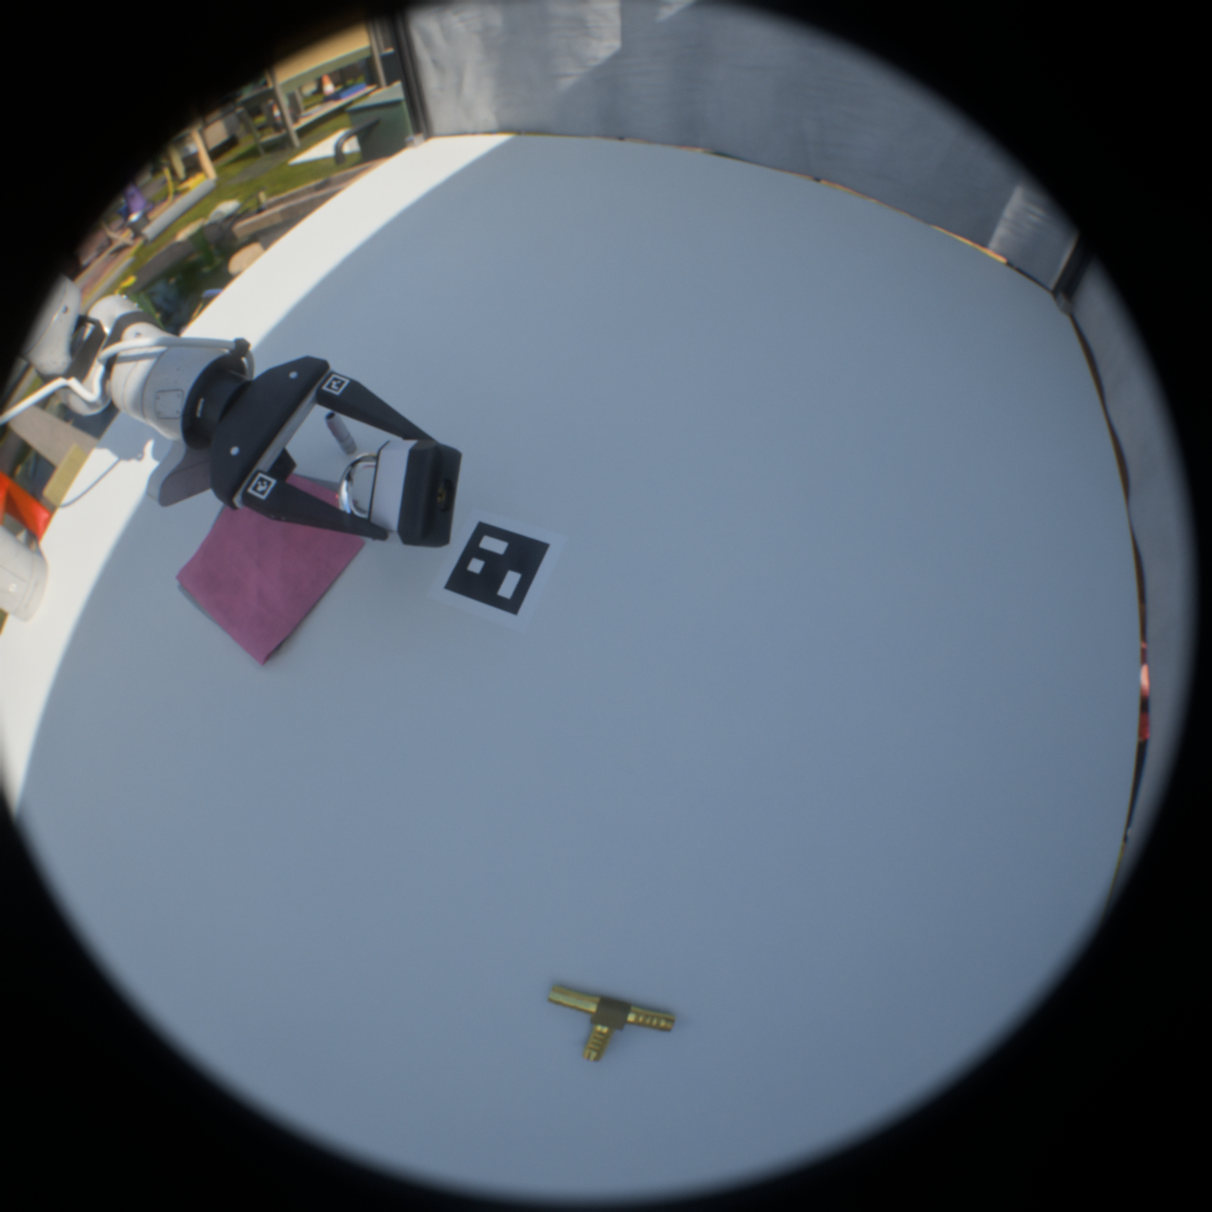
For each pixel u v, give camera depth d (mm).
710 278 535
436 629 388
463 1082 254
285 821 334
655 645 375
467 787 343
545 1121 239
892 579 383
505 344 501
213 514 446
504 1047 267
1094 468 421
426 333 518
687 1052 260
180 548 435
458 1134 232
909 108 450
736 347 486
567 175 672
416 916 308
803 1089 236
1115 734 308
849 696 351
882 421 445
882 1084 225
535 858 323
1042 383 474
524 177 677
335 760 352
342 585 406
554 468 436
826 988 270
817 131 585
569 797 338
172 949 284
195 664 386
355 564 413
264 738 359
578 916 306
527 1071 259
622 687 365
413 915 308
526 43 583
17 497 1144
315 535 412
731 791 333
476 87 702
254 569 403
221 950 289
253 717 366
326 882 317
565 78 640
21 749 352
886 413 449
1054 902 261
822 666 361
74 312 218
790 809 325
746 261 550
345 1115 233
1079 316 532
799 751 339
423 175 722
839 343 488
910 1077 223
